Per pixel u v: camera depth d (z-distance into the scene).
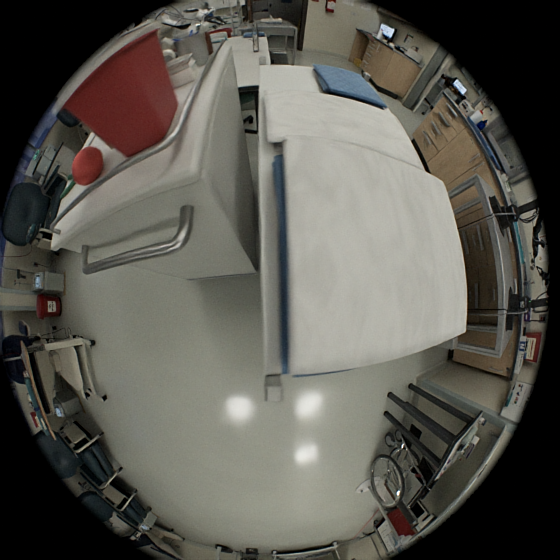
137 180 0.142
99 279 1.076
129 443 0.956
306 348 0.151
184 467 0.961
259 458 0.990
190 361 1.044
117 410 0.988
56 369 0.678
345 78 0.227
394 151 0.215
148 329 1.055
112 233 0.225
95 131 0.069
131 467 0.912
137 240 0.290
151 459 0.951
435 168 0.962
